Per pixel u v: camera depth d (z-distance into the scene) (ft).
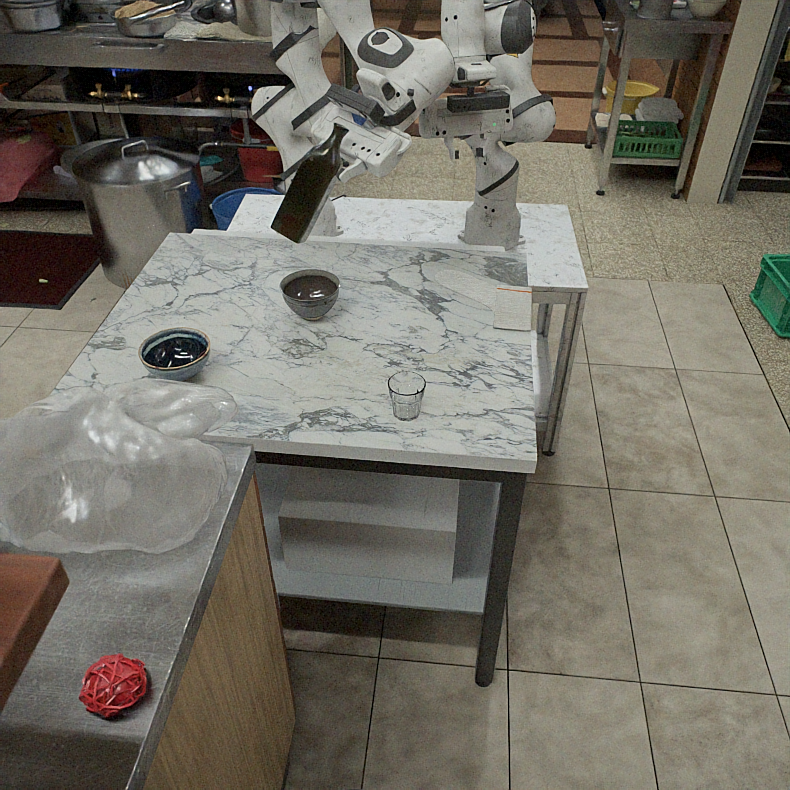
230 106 10.569
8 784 2.234
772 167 11.853
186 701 2.708
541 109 5.769
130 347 4.602
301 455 4.069
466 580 5.246
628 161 11.677
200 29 9.209
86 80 10.972
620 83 10.821
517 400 4.231
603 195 11.948
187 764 2.767
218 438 4.006
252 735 3.755
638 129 12.606
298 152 6.139
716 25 10.168
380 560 5.126
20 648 1.541
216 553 2.947
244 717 3.568
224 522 3.031
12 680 1.520
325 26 9.662
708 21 10.169
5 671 1.493
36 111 11.621
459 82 4.793
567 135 13.977
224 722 3.227
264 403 4.196
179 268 5.352
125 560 2.878
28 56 9.387
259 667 3.806
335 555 5.145
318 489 5.127
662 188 12.168
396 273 5.317
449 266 5.399
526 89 5.810
